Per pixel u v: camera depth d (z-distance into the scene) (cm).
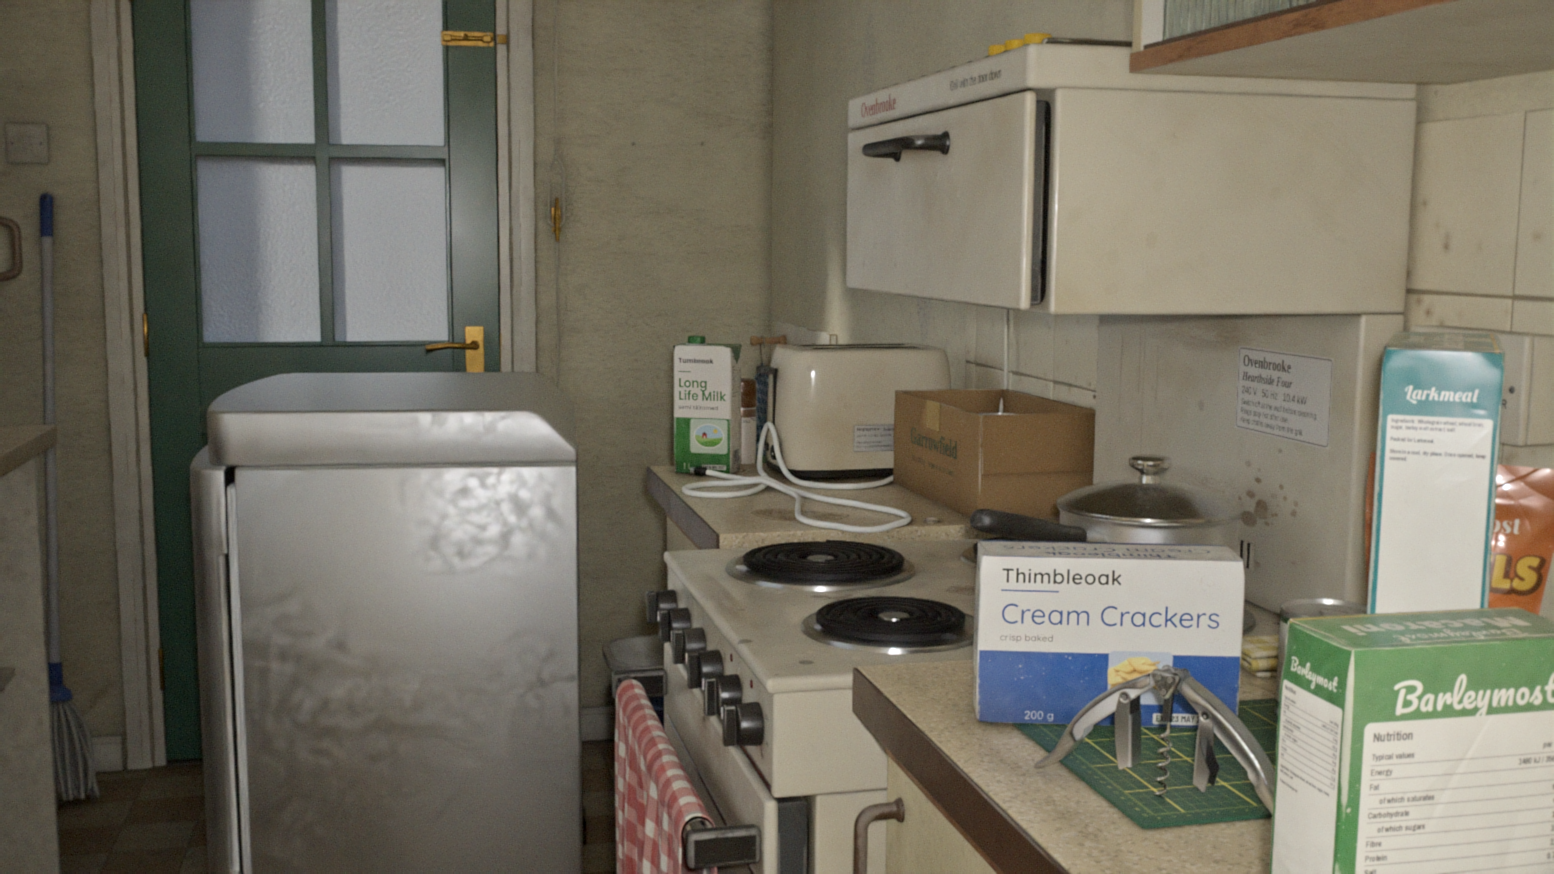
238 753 262.1
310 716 261.4
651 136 377.0
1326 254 136.7
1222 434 162.8
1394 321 139.1
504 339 375.3
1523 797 65.7
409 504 258.9
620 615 391.0
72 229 350.0
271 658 259.2
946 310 262.7
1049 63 128.5
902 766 125.7
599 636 390.5
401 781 265.0
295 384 300.2
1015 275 132.0
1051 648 112.2
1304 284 136.6
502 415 260.5
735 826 133.9
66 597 360.1
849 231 181.3
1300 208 135.5
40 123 345.5
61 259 350.3
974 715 116.2
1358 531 141.1
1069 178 130.2
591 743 389.3
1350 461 140.6
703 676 150.9
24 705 289.9
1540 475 113.2
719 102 379.7
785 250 373.7
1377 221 137.4
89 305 352.9
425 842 267.0
